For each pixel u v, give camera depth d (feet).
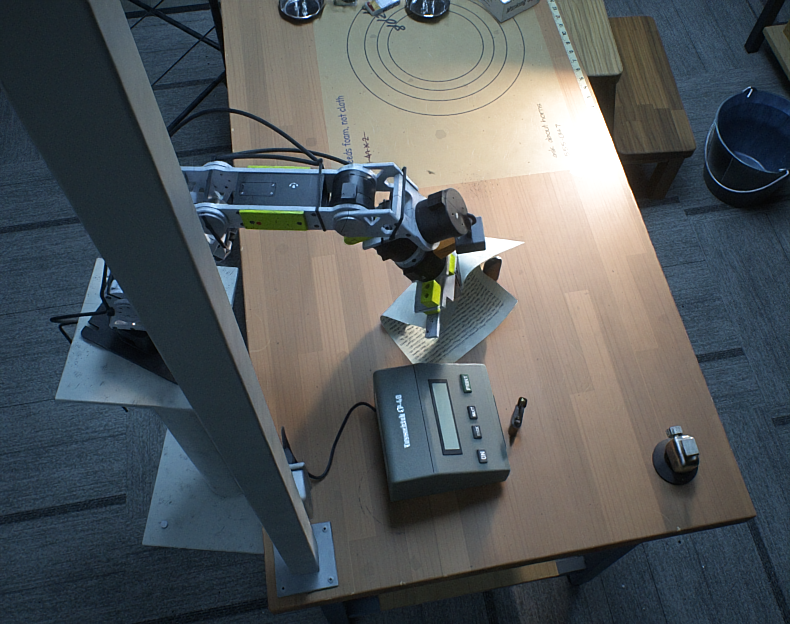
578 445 3.913
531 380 4.083
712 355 7.288
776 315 7.508
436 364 3.787
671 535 3.777
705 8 9.615
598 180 4.737
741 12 9.590
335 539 3.668
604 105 6.834
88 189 1.036
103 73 0.873
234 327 1.630
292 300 4.295
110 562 6.294
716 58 9.195
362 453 3.875
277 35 5.304
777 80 9.035
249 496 2.370
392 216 3.019
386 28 5.353
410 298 4.120
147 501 6.540
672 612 6.175
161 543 6.334
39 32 0.811
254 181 3.154
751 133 8.252
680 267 7.759
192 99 8.751
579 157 4.821
